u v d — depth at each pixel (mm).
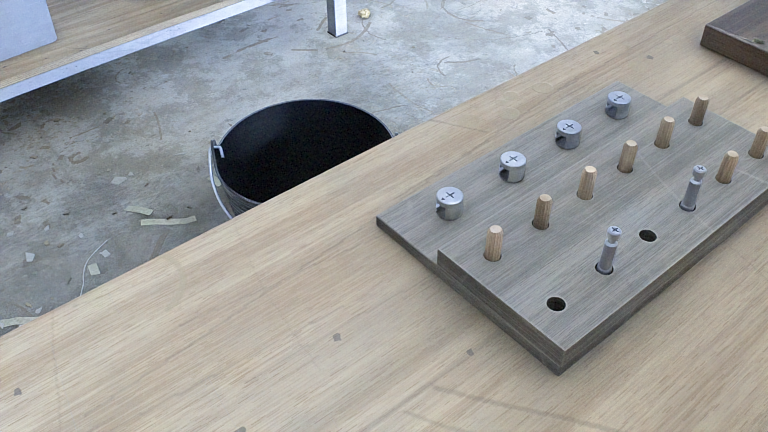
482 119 497
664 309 376
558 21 2202
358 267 398
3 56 1629
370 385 344
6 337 364
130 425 328
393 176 454
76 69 1677
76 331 367
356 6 2273
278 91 1931
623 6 2274
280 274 395
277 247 410
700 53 560
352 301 381
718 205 404
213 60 2047
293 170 1573
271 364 352
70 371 349
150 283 390
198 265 400
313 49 2086
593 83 529
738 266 397
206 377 347
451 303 380
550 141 466
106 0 1843
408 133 486
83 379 346
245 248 409
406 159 466
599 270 368
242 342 362
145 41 1754
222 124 1826
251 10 2259
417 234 405
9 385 343
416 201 425
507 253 378
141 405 336
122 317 373
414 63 2029
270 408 335
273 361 354
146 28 1737
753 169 426
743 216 411
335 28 2115
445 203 406
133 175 1682
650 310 375
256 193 1535
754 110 505
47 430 326
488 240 367
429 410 334
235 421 330
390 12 2244
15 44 1634
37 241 1529
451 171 457
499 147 461
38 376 347
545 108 506
